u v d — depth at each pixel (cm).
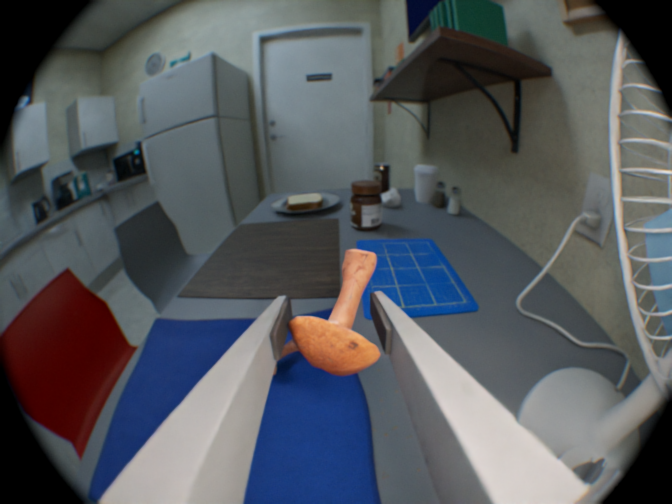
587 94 17.2
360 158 210.6
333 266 41.2
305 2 122.3
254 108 175.4
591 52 11.3
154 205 77.5
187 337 26.0
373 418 17.9
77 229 114.8
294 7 124.7
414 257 42.9
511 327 25.6
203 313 30.7
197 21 117.3
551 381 15.6
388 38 127.4
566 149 26.9
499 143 48.1
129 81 134.7
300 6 124.5
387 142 184.1
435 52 30.2
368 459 14.1
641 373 9.8
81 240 120.4
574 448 7.5
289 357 24.4
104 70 114.1
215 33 129.6
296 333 8.0
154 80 96.4
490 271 37.9
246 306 32.4
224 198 147.0
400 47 107.4
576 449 7.3
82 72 84.5
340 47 154.8
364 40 145.9
